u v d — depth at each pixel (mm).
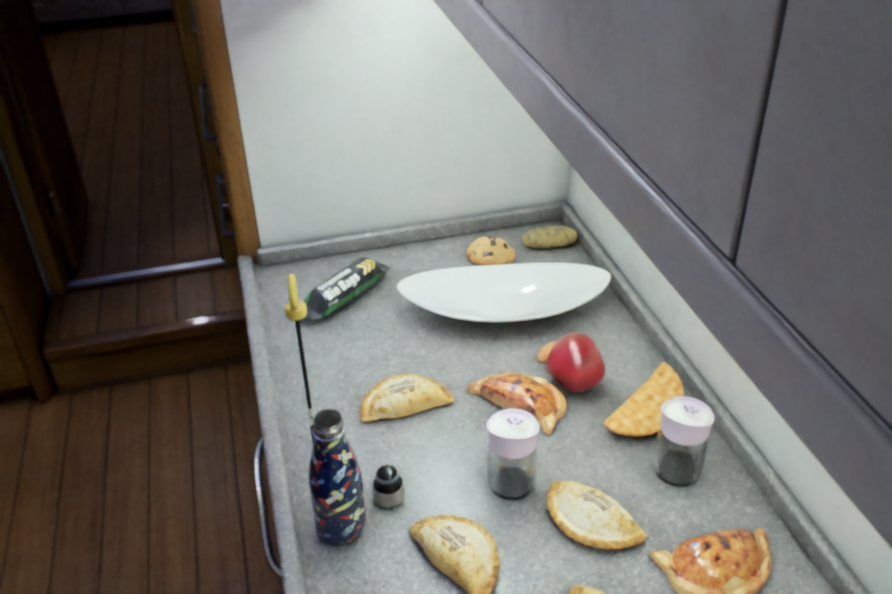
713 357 1254
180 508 2346
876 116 378
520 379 1293
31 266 2709
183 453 2511
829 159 413
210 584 2149
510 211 1693
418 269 1597
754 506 1137
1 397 2693
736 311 510
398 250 1650
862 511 427
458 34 1480
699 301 552
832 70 401
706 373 1283
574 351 1273
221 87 1423
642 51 579
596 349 1283
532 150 1644
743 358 512
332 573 1067
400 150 1573
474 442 1241
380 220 1643
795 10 419
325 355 1404
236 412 2644
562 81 726
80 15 4859
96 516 2330
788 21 426
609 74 635
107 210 3268
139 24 4978
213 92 1425
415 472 1197
